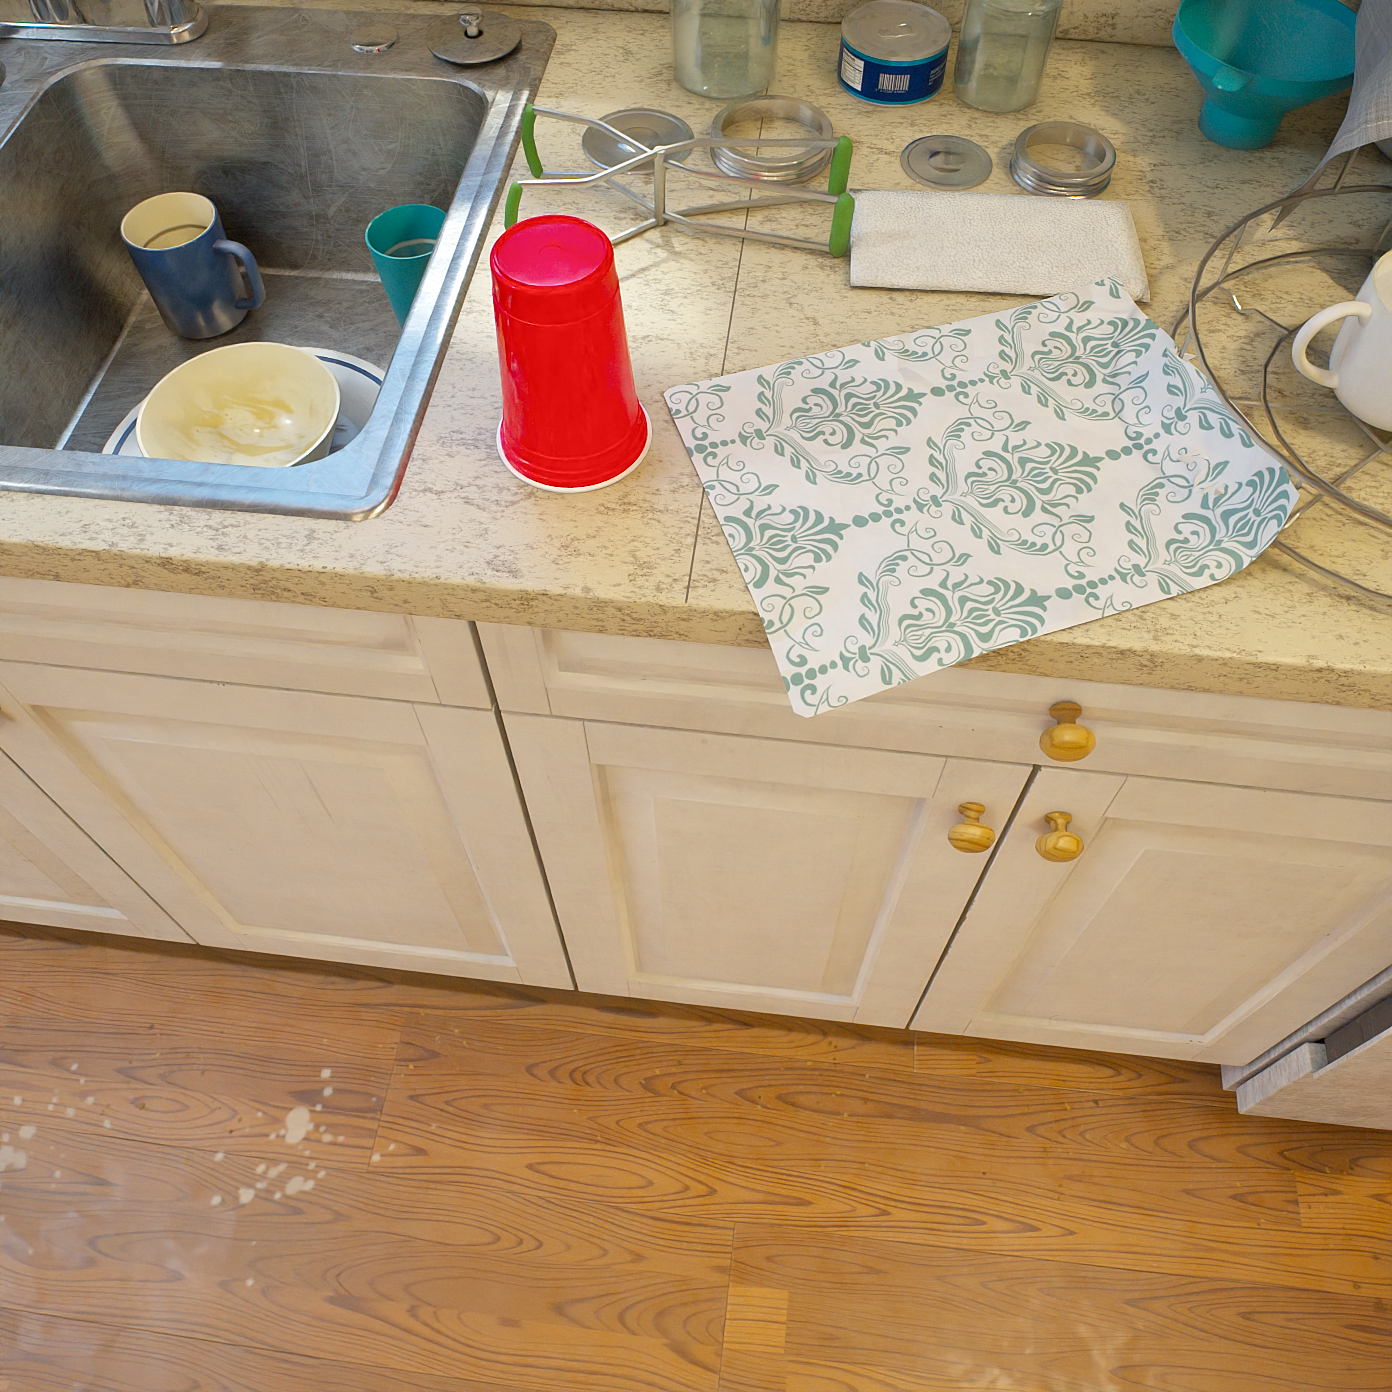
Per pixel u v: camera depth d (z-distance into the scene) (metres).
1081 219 0.813
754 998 1.303
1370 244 0.818
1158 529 0.676
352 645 0.795
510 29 0.950
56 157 0.950
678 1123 1.382
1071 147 0.879
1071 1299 1.279
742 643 0.675
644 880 1.071
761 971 1.229
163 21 0.944
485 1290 1.287
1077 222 0.811
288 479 0.698
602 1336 1.262
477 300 0.787
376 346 1.041
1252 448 0.665
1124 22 0.941
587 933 1.192
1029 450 0.710
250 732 0.923
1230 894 0.945
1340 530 0.677
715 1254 1.306
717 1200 1.336
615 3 0.978
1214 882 0.930
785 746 0.828
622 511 0.686
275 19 0.978
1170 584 0.654
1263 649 0.633
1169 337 0.723
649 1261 1.302
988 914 1.032
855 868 0.990
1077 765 0.802
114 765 1.000
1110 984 1.143
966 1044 1.430
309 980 1.476
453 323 0.772
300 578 0.673
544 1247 1.310
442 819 1.018
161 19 0.943
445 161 0.989
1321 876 0.900
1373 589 0.654
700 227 0.815
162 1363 1.248
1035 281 0.784
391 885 1.149
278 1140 1.372
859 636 0.641
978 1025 1.291
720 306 0.782
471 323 0.774
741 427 0.721
